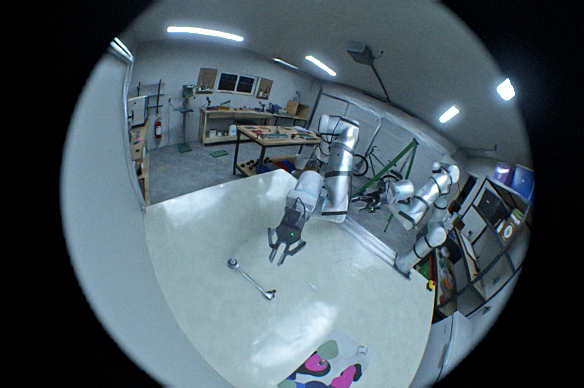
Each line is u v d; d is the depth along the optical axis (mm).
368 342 399
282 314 488
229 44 2073
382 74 1861
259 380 198
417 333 392
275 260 711
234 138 3512
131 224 330
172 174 1976
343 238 984
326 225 1045
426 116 2544
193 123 2883
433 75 878
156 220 592
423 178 3384
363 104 3975
